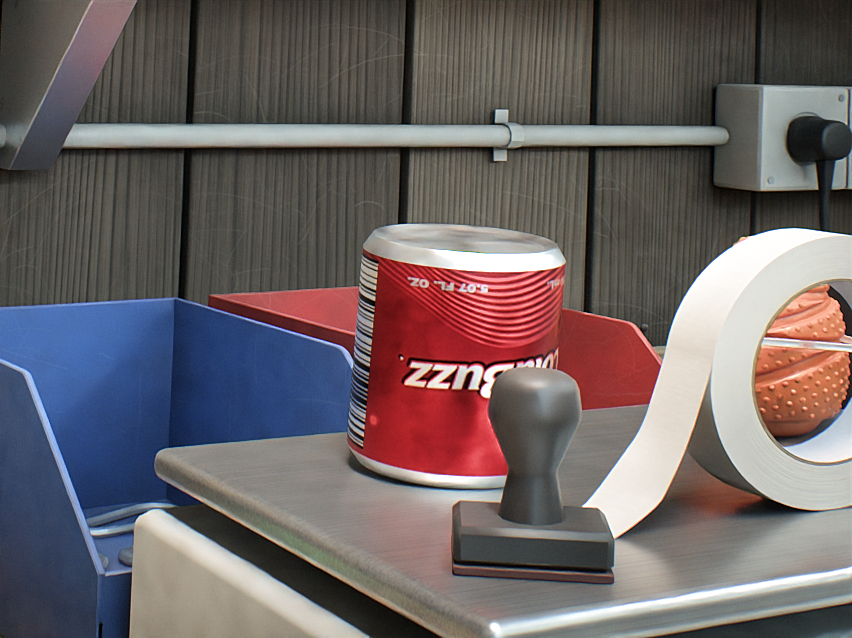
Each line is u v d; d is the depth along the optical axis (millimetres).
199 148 961
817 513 522
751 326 513
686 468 575
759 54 1192
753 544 486
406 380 539
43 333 829
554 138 1067
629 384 827
